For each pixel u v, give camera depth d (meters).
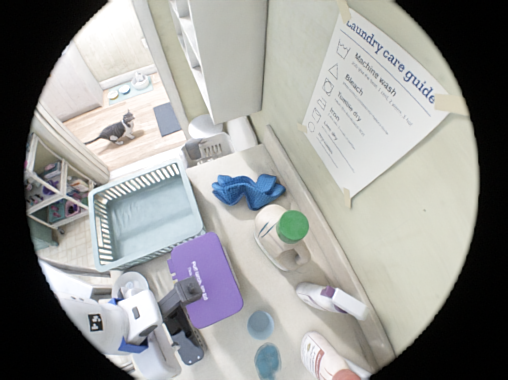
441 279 0.235
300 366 0.454
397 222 0.298
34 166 1.183
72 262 1.382
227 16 0.401
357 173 0.351
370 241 0.381
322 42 0.314
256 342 0.482
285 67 0.456
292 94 0.473
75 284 0.512
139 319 0.291
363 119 0.294
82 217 1.552
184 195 0.665
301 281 0.552
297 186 0.596
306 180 0.567
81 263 1.384
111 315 0.268
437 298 0.245
